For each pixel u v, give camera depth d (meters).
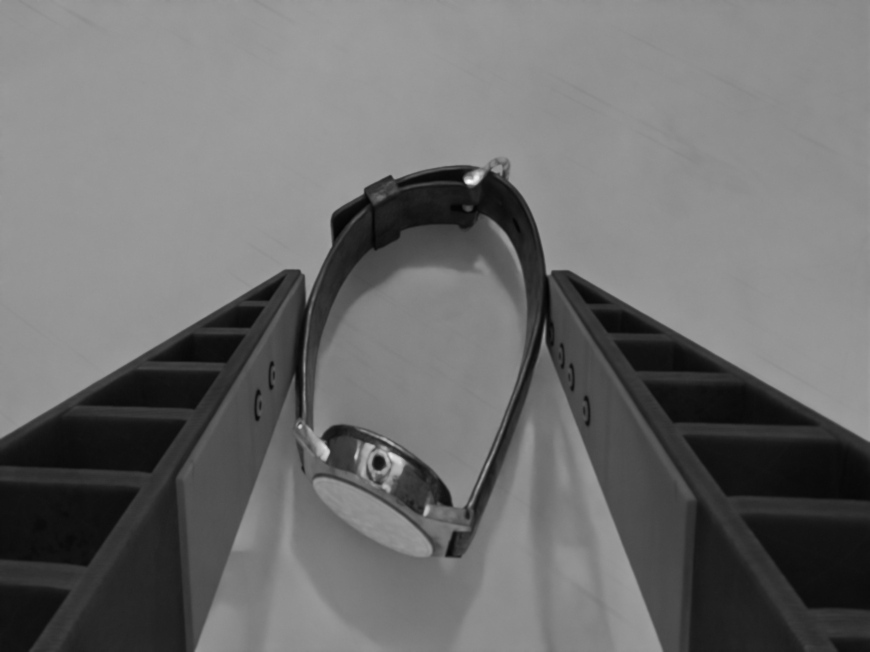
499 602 0.148
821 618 0.057
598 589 0.149
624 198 0.186
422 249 0.181
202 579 0.088
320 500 0.156
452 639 0.145
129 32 0.211
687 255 0.179
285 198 0.187
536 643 0.145
